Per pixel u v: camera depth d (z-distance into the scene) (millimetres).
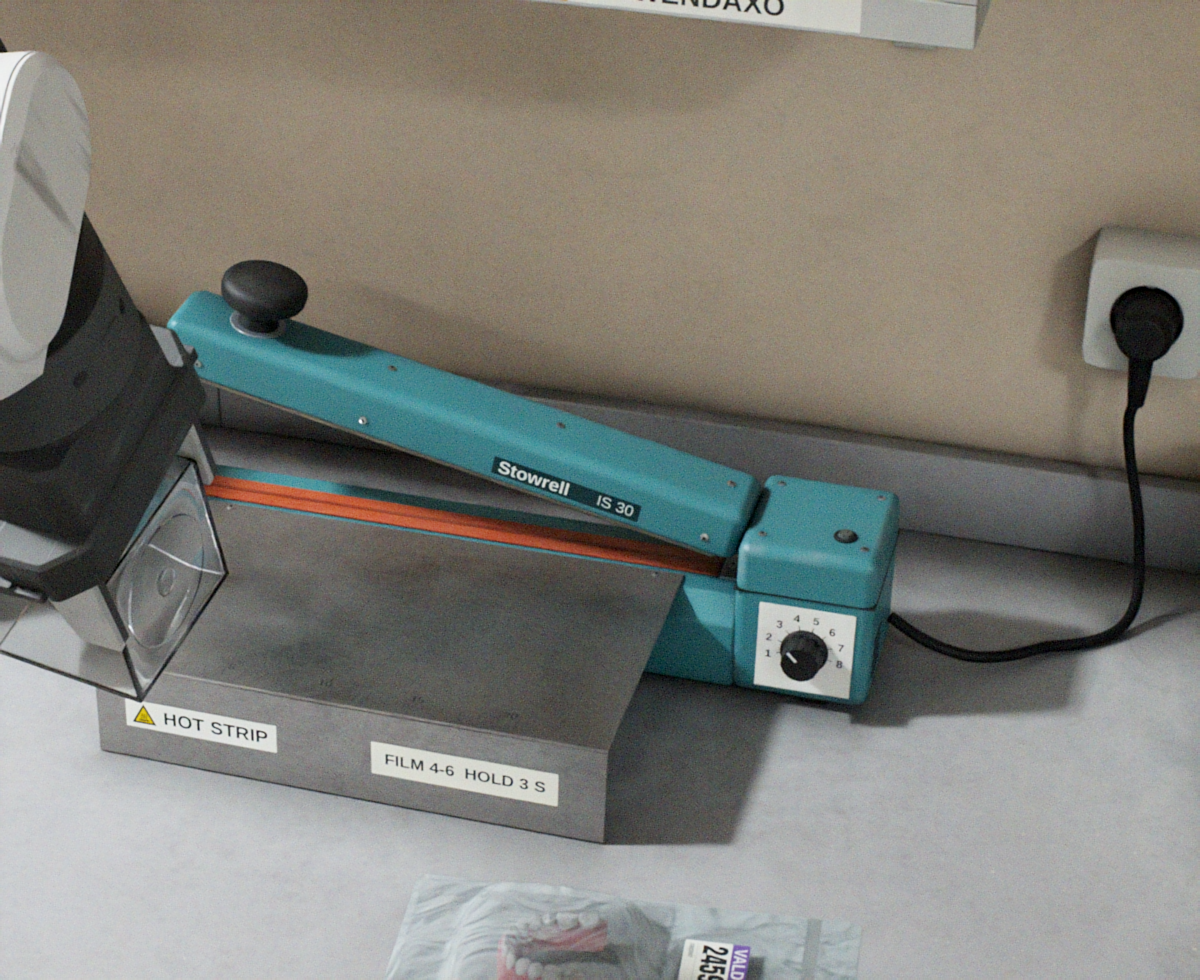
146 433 1111
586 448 1540
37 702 1567
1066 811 1449
